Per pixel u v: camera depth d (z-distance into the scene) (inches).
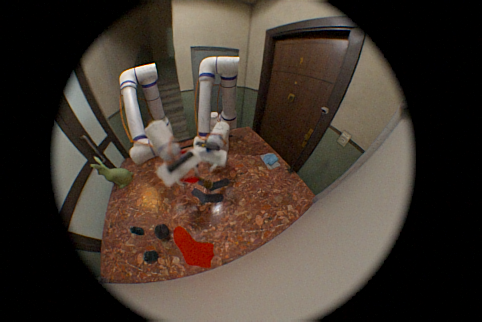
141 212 21.42
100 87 19.42
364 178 8.29
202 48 37.32
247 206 26.62
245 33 35.86
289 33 20.73
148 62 72.42
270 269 7.03
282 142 54.45
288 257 7.58
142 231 17.04
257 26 29.30
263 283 5.08
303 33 17.44
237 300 3.79
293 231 15.83
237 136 50.52
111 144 31.65
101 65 15.63
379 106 9.27
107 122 28.14
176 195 27.27
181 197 27.04
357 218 4.47
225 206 26.39
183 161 14.27
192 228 21.29
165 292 6.02
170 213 23.16
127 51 31.28
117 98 33.51
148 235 17.57
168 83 98.31
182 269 13.76
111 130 31.26
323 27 10.38
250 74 53.64
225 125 23.08
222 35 34.10
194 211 24.60
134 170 31.72
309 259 5.02
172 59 100.93
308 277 3.23
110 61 20.24
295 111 40.12
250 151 42.95
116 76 28.67
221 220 23.55
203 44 35.15
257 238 20.40
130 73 13.01
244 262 12.96
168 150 14.08
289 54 28.67
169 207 24.32
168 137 14.44
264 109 59.74
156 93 22.19
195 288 7.17
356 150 18.56
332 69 18.04
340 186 16.86
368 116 12.90
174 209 24.17
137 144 15.06
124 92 13.23
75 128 11.20
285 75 36.31
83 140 14.94
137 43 39.92
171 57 97.98
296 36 21.00
